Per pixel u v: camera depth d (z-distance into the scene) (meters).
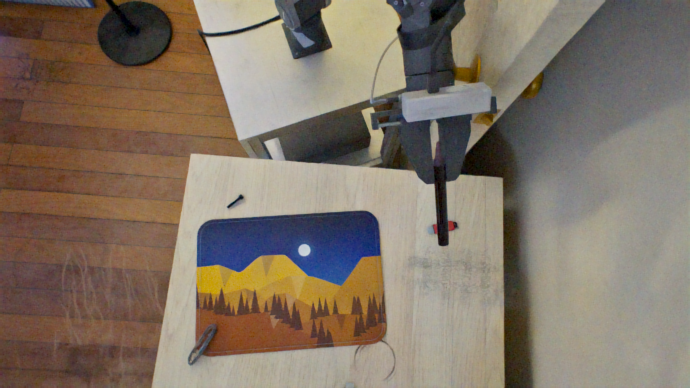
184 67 1.686
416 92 0.455
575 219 0.726
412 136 0.515
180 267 0.797
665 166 0.531
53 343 1.450
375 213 0.832
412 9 0.470
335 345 0.773
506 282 1.007
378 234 0.820
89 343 1.454
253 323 0.777
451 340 0.785
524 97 0.662
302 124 0.929
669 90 0.535
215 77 1.682
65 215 1.545
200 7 0.954
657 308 0.527
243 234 0.811
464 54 0.749
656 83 0.559
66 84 1.654
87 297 1.486
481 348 0.784
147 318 1.477
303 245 0.811
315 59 0.936
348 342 0.775
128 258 1.519
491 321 0.795
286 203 0.830
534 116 0.922
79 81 1.658
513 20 0.512
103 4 1.733
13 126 1.610
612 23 0.667
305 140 1.374
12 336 1.451
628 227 0.591
